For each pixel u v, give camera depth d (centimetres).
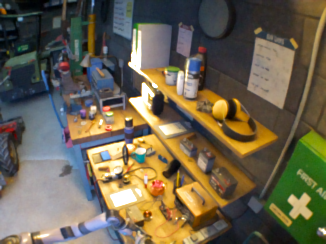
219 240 130.2
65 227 89.2
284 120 78.2
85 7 441.1
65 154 274.1
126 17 208.4
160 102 144.5
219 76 110.0
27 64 353.5
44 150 274.1
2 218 163.3
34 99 409.0
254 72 87.5
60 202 203.3
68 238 86.5
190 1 113.9
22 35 598.0
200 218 113.0
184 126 139.0
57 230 87.0
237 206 113.8
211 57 111.5
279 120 80.7
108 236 178.5
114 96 205.8
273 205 72.1
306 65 62.5
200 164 105.5
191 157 113.9
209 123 87.0
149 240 80.7
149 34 129.4
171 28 135.0
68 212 194.2
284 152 78.1
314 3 51.9
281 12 64.7
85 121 194.7
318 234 49.8
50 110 372.8
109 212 91.1
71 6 653.5
